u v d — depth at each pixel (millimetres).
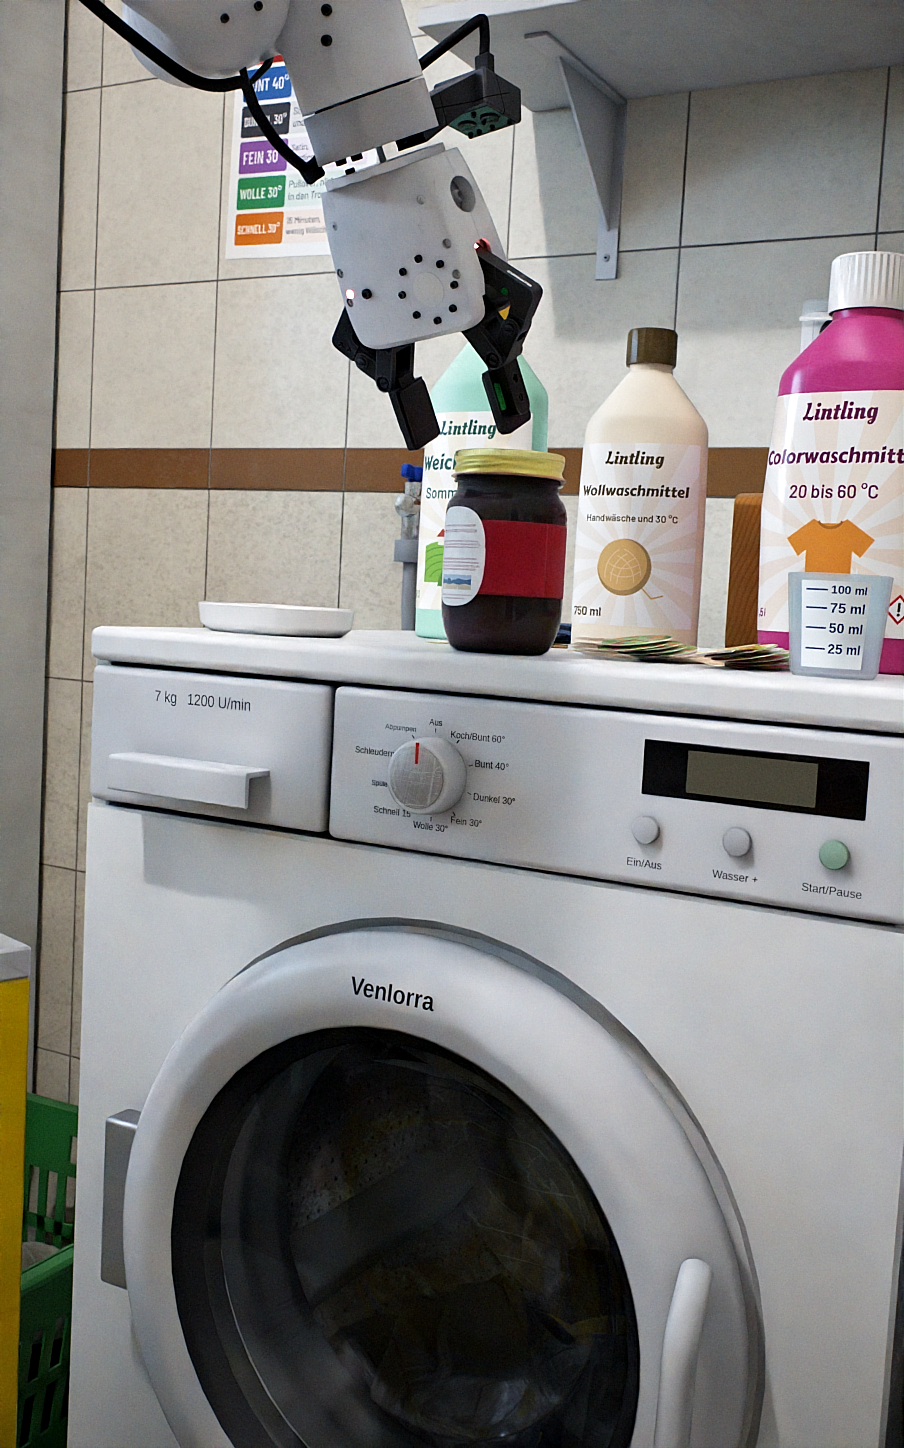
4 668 1830
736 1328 795
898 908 762
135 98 1792
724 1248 800
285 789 952
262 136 1701
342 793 930
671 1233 790
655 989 835
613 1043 836
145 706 1007
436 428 940
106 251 1826
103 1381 1060
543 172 1529
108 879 1036
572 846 853
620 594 1074
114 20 728
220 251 1739
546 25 1299
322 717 936
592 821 846
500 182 1554
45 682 1909
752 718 800
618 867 839
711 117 1438
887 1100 774
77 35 1833
